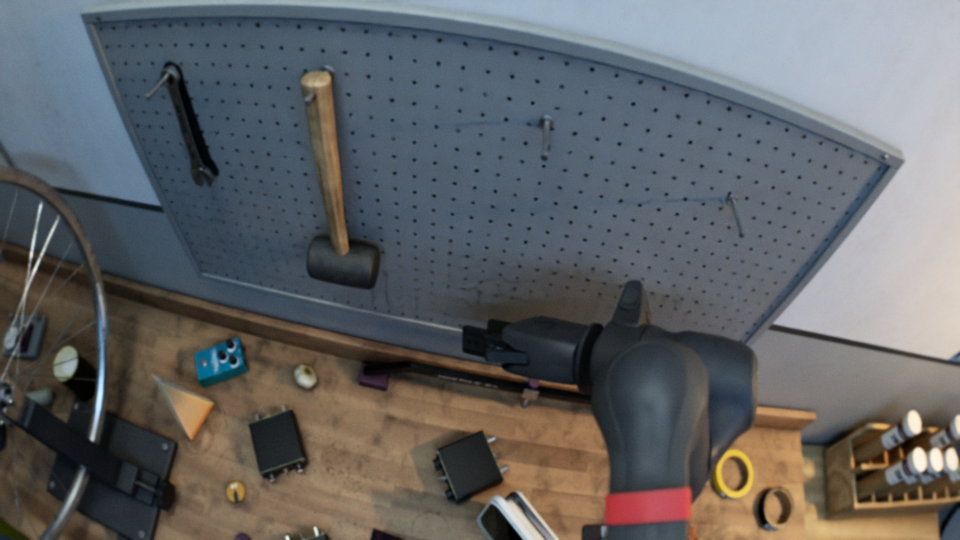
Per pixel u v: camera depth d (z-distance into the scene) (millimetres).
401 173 625
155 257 923
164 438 902
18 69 544
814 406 997
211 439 939
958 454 1213
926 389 878
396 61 498
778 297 691
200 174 676
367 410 1015
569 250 690
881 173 474
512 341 591
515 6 449
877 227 559
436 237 713
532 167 586
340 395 1024
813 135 466
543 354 568
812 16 380
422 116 551
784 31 402
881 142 450
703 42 437
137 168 708
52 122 636
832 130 449
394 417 1013
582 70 475
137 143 631
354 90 534
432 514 924
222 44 495
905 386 879
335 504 912
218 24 474
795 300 715
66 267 1012
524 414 1042
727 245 627
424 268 774
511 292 788
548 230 666
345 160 620
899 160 447
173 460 897
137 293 1026
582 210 627
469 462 942
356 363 1063
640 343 413
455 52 482
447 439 1002
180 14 459
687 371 380
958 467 862
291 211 715
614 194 597
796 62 423
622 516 339
